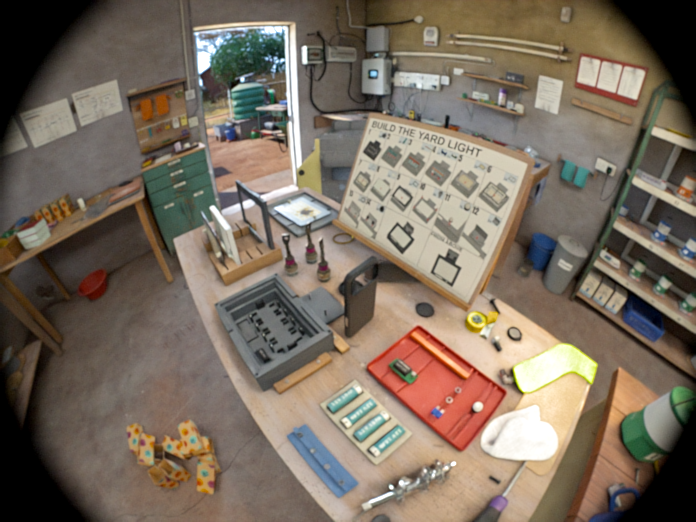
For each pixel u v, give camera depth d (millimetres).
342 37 2385
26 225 971
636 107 986
